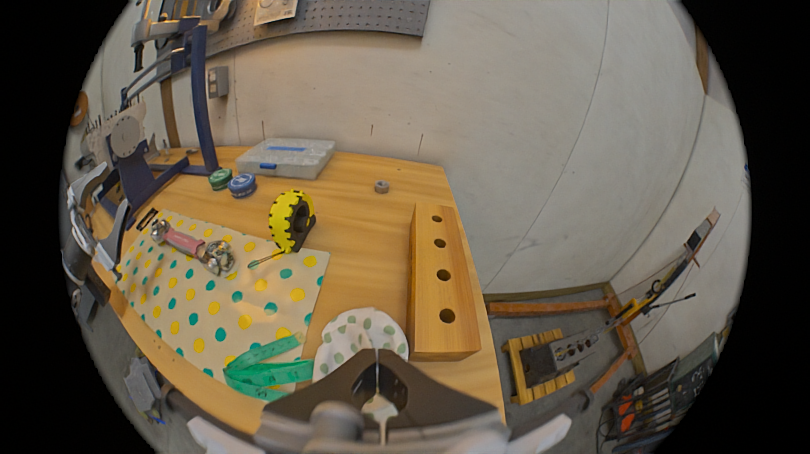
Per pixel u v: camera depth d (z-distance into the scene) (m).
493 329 1.048
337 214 0.344
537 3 0.260
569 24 0.272
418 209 0.302
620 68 0.296
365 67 0.430
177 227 0.216
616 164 0.545
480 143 0.559
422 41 0.386
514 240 0.820
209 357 0.105
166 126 0.413
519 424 0.523
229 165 0.419
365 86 0.463
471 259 0.311
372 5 0.307
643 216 0.733
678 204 0.523
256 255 0.237
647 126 0.390
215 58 0.323
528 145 0.551
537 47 0.354
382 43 0.390
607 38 0.245
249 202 0.322
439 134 0.548
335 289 0.231
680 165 0.421
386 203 0.395
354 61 0.418
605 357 0.743
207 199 0.298
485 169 0.613
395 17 0.331
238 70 0.377
